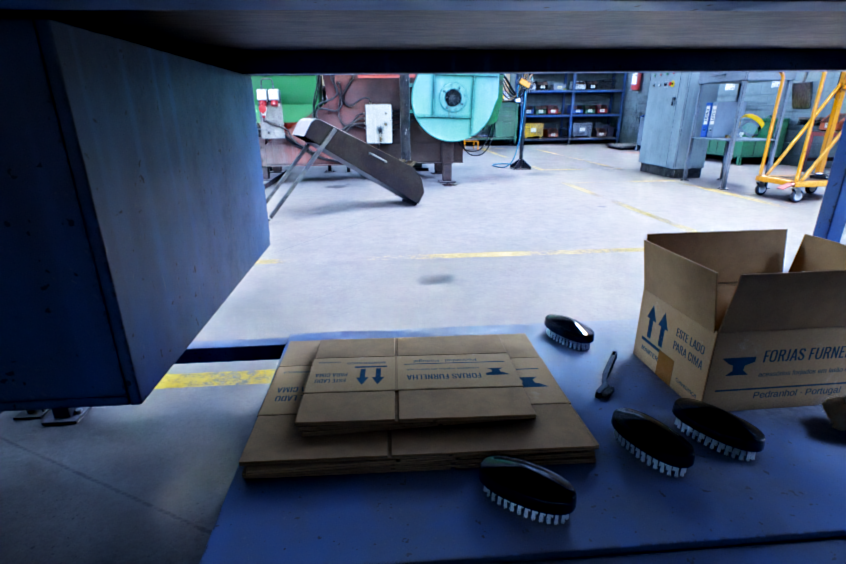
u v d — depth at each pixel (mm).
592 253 2411
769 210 3371
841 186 1081
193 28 653
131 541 812
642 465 704
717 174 5241
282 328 1611
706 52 960
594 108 10015
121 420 1135
